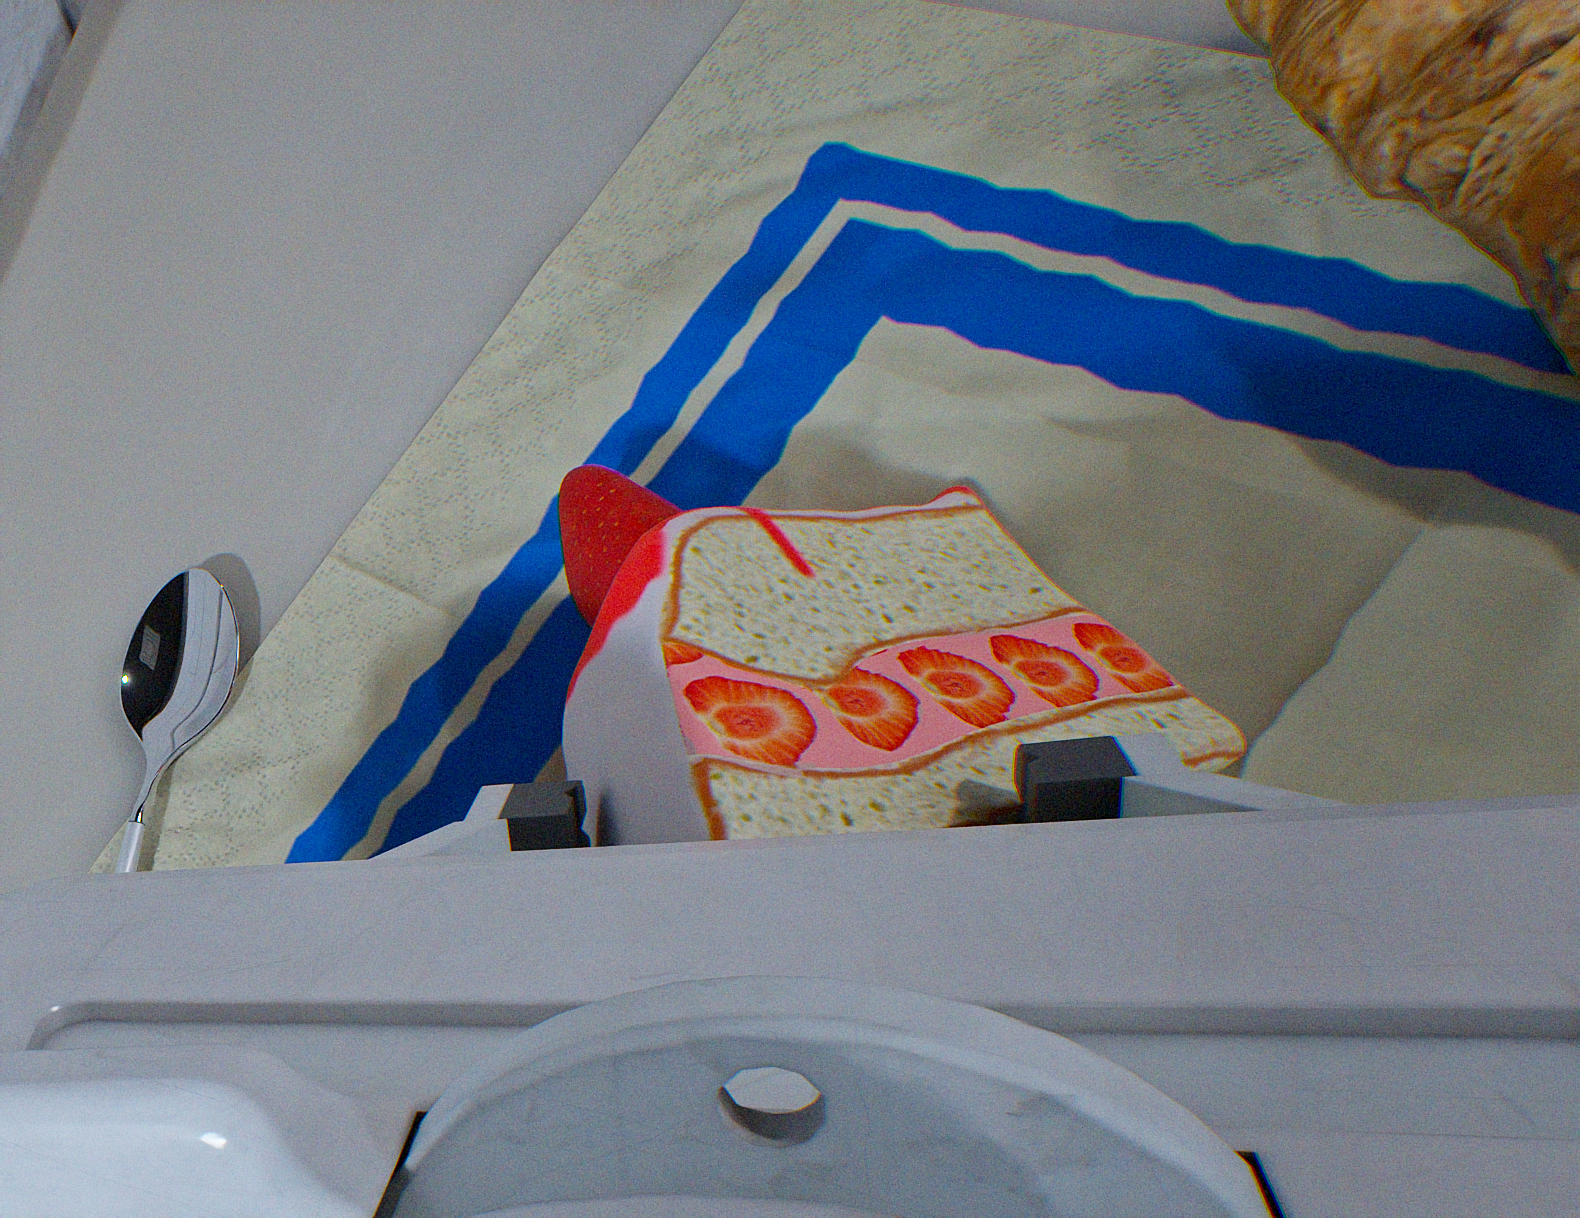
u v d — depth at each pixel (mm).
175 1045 105
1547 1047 85
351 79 322
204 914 154
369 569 275
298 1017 129
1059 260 234
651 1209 60
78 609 307
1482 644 191
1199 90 233
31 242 353
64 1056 109
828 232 255
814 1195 85
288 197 319
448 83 308
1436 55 193
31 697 305
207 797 275
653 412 259
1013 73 249
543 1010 117
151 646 289
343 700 269
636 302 267
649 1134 89
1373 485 202
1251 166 226
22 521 323
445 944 132
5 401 338
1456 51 190
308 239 312
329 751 266
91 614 305
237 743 276
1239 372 216
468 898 140
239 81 338
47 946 157
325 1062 121
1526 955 90
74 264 343
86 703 298
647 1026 86
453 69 309
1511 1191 72
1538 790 184
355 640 271
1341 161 220
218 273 321
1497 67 186
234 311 315
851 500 237
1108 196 234
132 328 327
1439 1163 75
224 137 334
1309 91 209
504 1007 119
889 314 244
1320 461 207
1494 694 189
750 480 246
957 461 231
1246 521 209
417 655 264
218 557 294
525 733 250
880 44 263
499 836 181
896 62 260
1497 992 87
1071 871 114
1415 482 200
